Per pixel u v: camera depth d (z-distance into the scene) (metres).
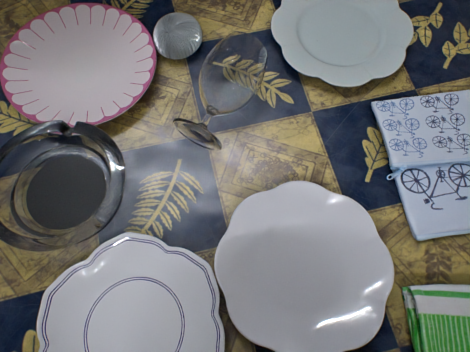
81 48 0.565
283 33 0.567
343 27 0.584
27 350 0.424
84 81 0.544
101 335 0.423
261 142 0.519
